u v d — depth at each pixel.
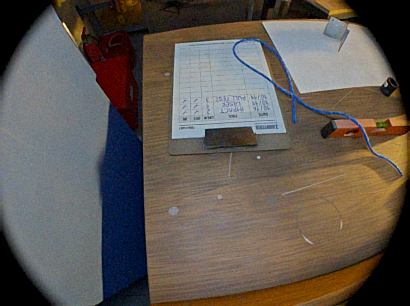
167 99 0.393
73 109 0.275
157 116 0.377
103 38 1.662
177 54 0.440
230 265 0.264
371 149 0.304
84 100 0.309
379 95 0.368
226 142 0.319
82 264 0.235
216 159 0.332
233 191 0.307
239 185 0.311
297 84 0.387
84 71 0.316
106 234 0.315
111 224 0.339
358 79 0.387
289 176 0.311
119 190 0.399
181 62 0.428
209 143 0.320
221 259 0.268
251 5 1.616
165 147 0.348
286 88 0.386
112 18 1.818
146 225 0.294
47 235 0.187
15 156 0.162
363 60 0.413
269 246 0.270
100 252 0.285
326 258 0.256
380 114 0.348
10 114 0.159
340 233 0.268
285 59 0.420
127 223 0.410
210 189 0.311
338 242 0.263
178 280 0.260
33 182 0.182
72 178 0.252
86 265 0.243
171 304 0.236
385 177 0.295
